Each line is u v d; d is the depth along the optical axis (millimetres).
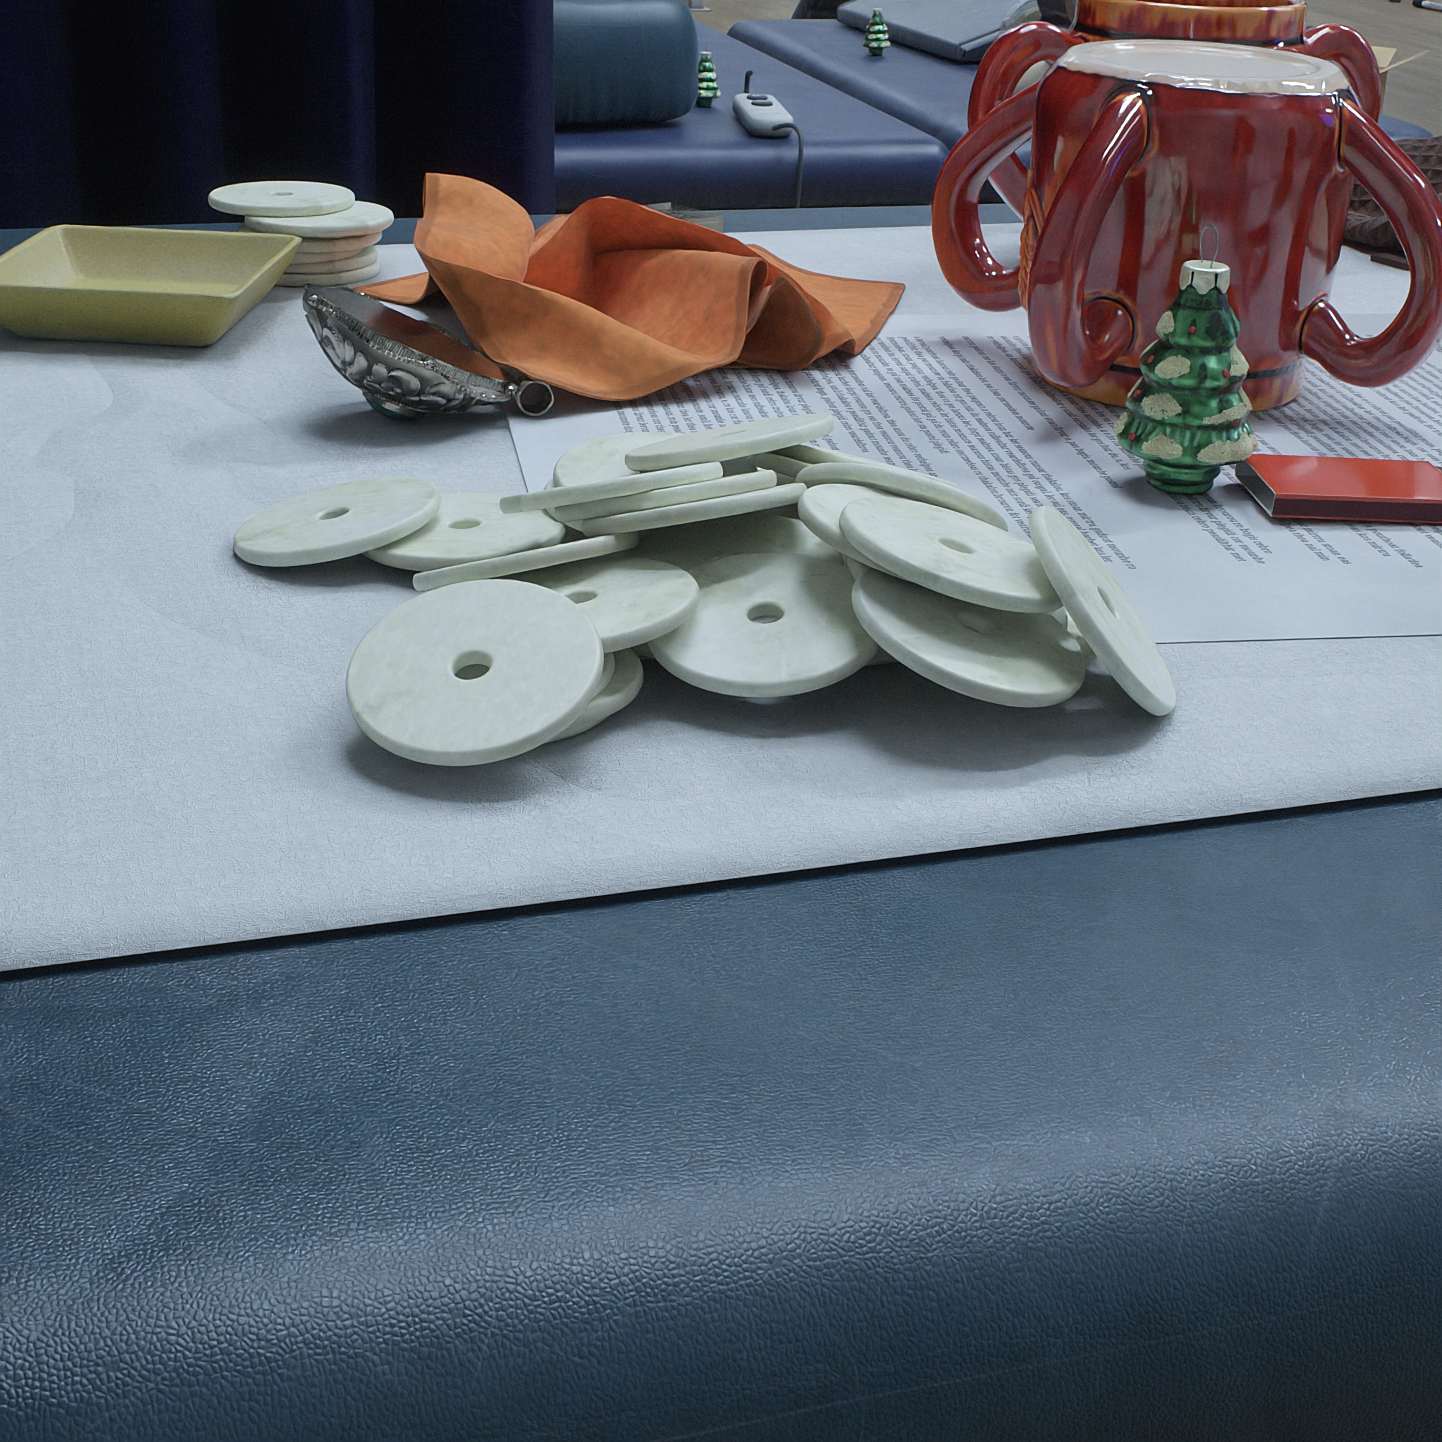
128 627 494
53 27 1537
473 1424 299
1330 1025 371
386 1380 299
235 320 709
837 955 384
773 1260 318
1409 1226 340
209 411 639
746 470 552
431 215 705
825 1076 352
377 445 617
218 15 1628
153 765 433
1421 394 701
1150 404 589
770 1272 316
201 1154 327
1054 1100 348
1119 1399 324
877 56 3020
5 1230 309
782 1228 321
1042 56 810
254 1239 310
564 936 386
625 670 463
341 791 427
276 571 527
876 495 497
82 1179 320
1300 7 808
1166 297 650
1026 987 378
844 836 418
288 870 399
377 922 384
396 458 607
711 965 380
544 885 398
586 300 737
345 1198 319
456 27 1625
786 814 425
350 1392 297
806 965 381
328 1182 322
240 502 570
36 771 429
